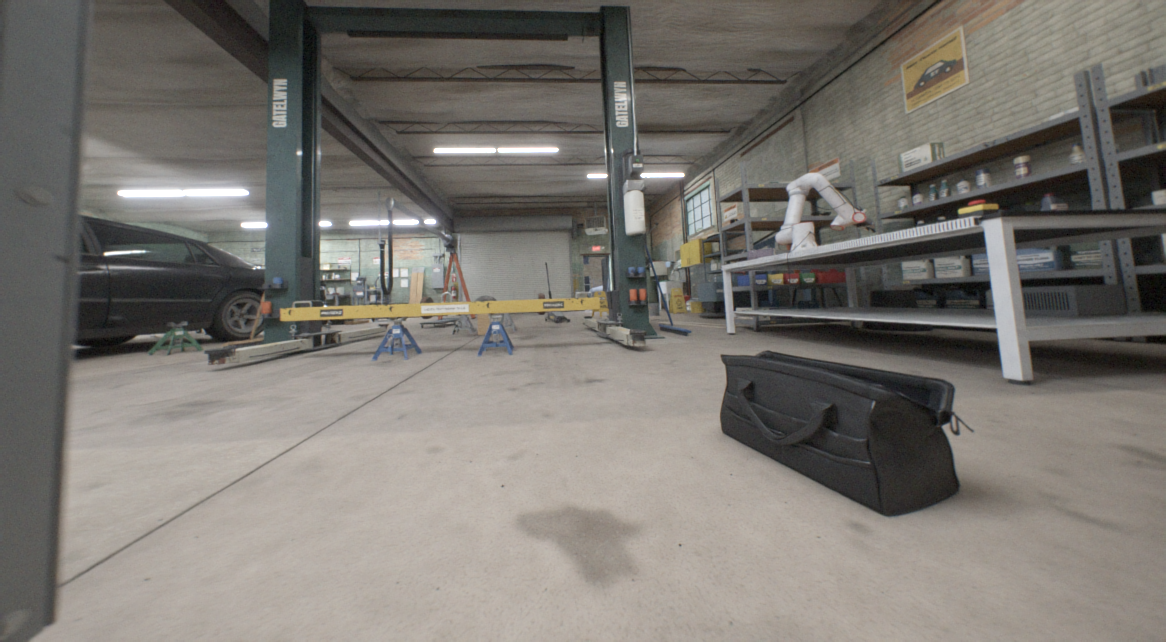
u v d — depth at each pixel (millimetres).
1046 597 345
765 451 662
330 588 387
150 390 1435
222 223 8492
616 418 904
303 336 2483
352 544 458
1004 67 2459
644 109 4778
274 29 2714
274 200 2619
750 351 1885
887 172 3296
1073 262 2018
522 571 402
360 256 9596
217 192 5938
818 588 365
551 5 3088
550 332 3443
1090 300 1368
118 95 3447
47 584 240
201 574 414
